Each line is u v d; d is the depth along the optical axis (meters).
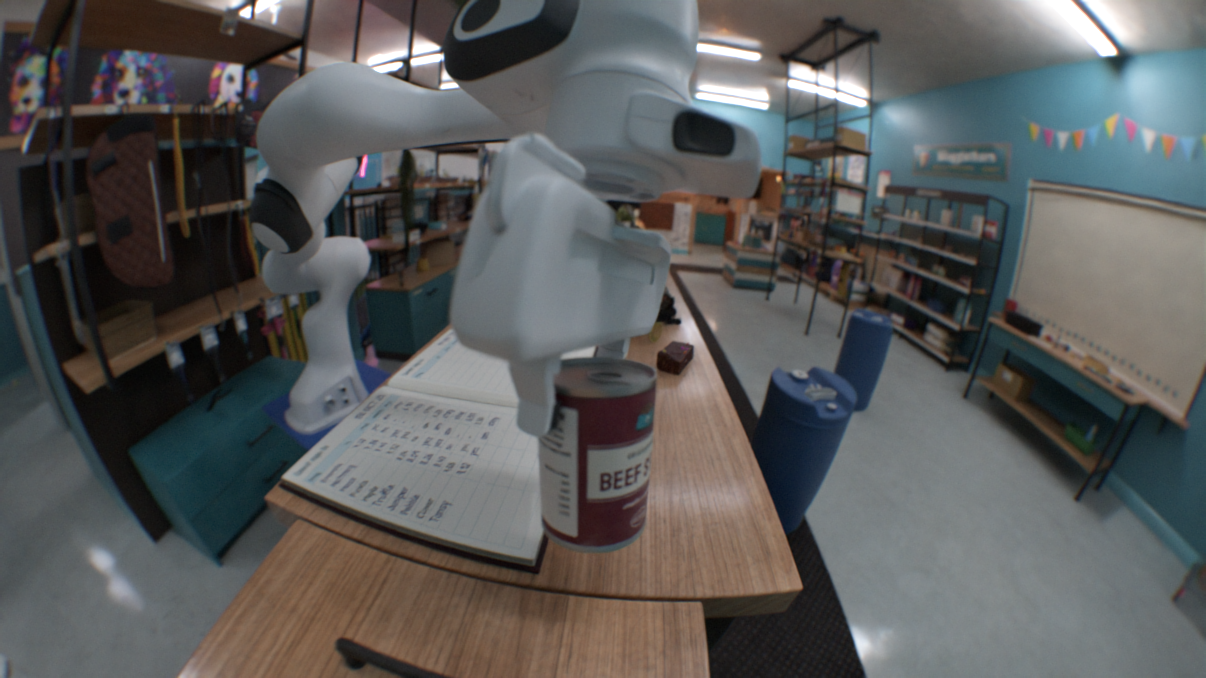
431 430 0.450
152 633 0.451
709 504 0.367
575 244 0.161
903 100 3.455
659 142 0.167
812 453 1.109
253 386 1.302
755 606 0.264
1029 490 1.095
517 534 0.312
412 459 0.394
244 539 1.008
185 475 0.766
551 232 0.136
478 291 0.137
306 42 1.020
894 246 4.189
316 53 3.331
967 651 0.539
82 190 0.475
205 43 0.700
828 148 3.093
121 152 0.425
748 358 2.984
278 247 0.383
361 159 0.464
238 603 0.182
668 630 0.232
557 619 0.243
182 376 0.758
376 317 2.563
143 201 0.543
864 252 4.956
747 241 5.372
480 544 0.297
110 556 0.575
